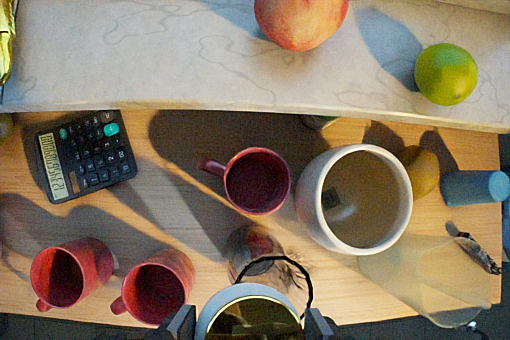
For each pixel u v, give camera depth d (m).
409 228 0.440
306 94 0.284
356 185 0.414
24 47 0.264
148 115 0.419
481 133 0.466
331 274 0.424
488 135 0.468
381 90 0.292
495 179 0.354
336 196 0.419
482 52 0.310
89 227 0.400
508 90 0.309
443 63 0.237
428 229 0.443
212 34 0.281
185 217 0.413
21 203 0.392
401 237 0.437
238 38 0.283
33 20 0.266
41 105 0.265
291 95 0.283
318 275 0.422
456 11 0.311
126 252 0.402
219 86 0.277
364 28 0.296
